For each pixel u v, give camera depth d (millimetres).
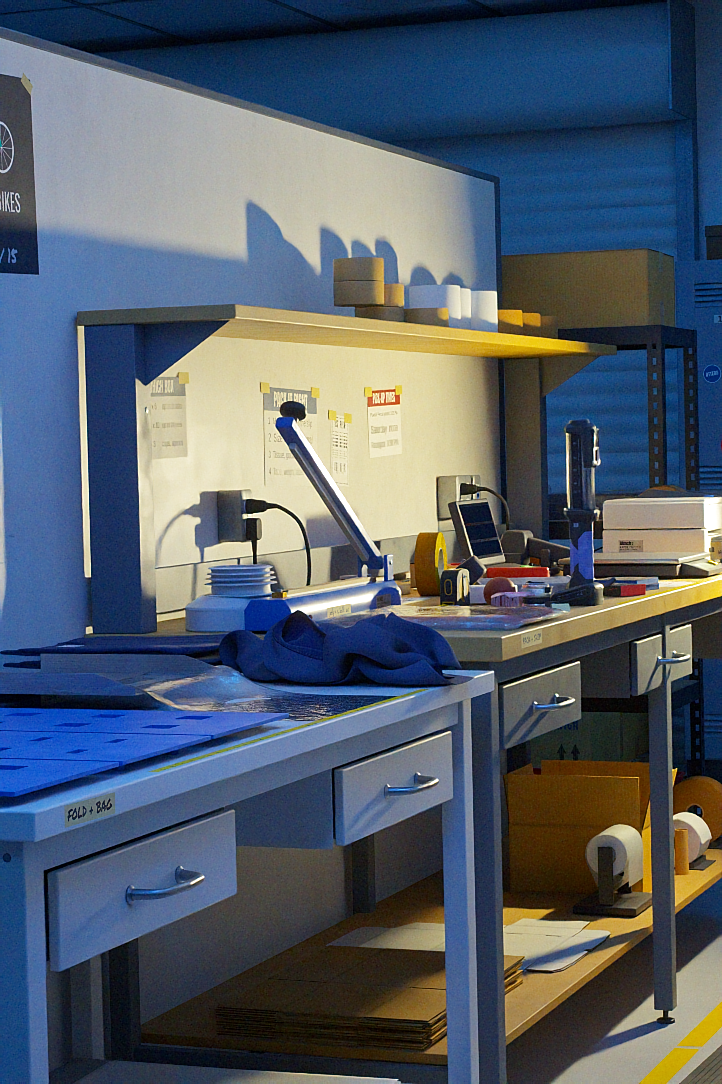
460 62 8537
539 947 4851
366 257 4981
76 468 4165
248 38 9185
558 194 8752
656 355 6250
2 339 3932
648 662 4901
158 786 2733
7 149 3951
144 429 4150
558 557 5581
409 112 8649
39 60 4054
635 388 8675
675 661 4968
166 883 2830
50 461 4079
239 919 4782
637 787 5374
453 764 3821
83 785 2650
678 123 8547
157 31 8954
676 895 5398
